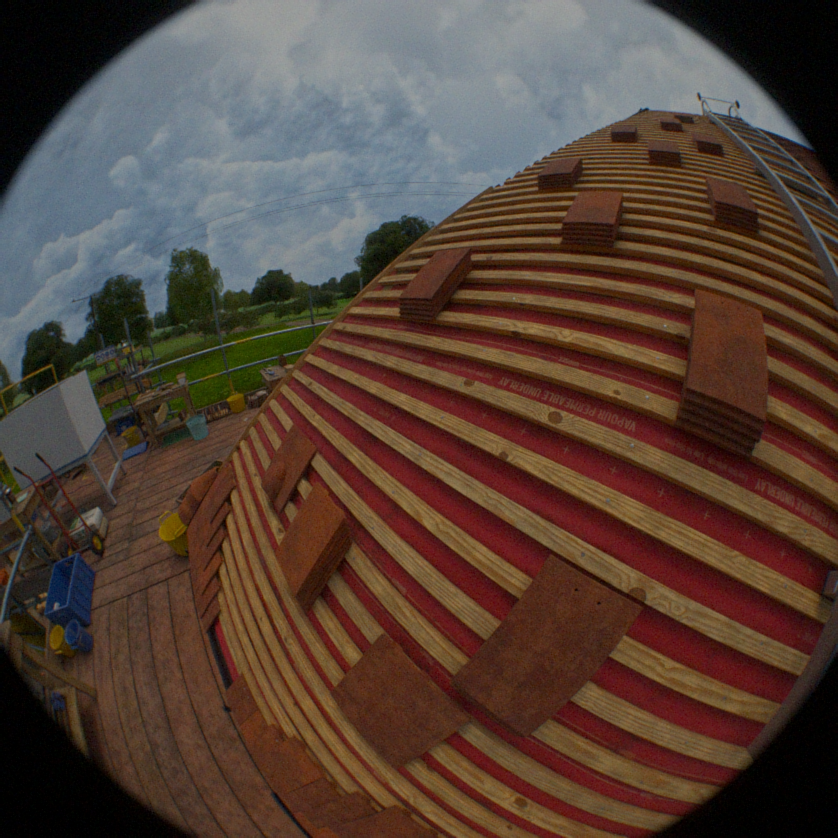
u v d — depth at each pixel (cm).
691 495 30.0
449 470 55.5
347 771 29.3
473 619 39.1
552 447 48.5
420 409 67.3
